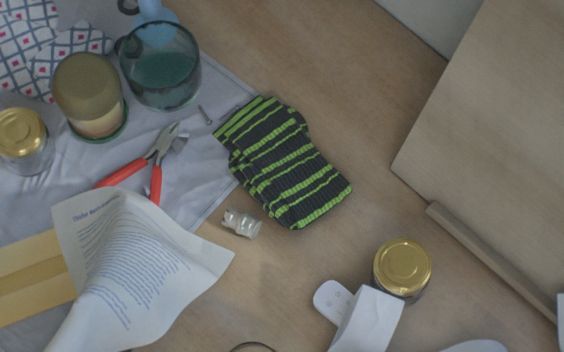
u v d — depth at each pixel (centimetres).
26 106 114.3
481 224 105.4
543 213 99.6
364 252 107.3
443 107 101.8
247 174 108.3
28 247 107.8
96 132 110.1
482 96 98.1
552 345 103.3
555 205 98.2
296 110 113.3
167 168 111.2
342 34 117.2
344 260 107.0
